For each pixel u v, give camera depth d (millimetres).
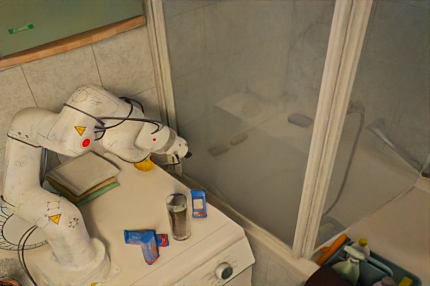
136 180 1339
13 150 893
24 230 1183
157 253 1091
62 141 821
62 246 938
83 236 960
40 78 1210
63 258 975
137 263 1099
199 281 1125
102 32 1008
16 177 919
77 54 1242
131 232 1098
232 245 1171
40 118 852
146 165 1319
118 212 1237
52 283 1006
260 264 1668
